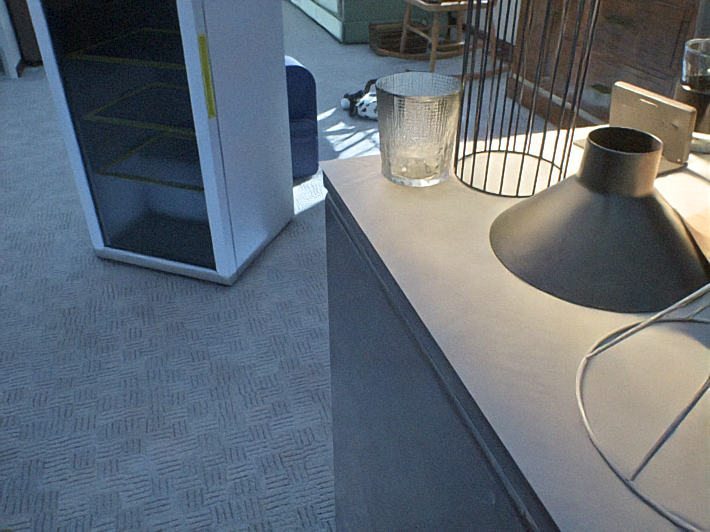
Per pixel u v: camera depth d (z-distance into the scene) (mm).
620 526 308
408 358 505
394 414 573
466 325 444
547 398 383
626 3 2341
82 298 1744
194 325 1643
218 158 1583
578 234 479
